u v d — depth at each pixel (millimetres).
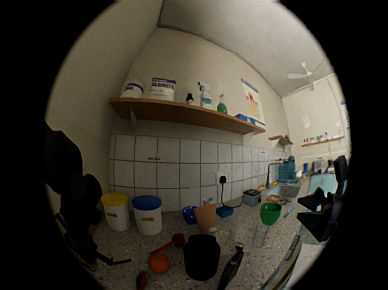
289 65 862
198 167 660
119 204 274
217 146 738
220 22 641
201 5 400
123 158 478
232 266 105
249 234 290
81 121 171
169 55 681
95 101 241
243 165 833
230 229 359
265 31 526
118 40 204
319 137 883
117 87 424
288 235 173
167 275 127
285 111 1859
